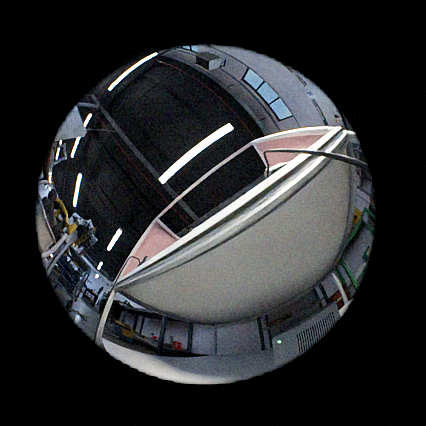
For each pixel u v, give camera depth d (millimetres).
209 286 363
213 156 3479
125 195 4108
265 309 660
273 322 627
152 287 401
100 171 3503
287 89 730
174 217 4571
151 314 1667
